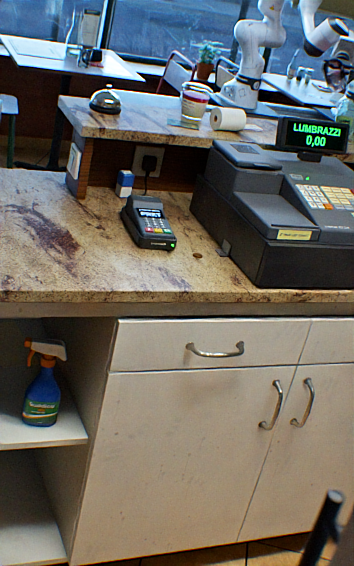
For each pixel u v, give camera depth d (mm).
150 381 1694
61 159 4922
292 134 1906
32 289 1458
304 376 1868
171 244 1739
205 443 1859
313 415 1954
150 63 5118
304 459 2032
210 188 1881
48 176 2008
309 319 1781
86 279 1541
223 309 1693
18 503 2044
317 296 1736
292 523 2160
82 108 1921
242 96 3525
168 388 1724
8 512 2007
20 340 2053
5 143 4900
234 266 1754
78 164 1873
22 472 2153
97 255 1650
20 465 2177
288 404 1898
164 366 1686
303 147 1929
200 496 1952
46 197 1877
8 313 1497
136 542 1953
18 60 3888
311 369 1865
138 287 1559
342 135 1967
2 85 4710
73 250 1646
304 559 488
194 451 1859
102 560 1941
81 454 1811
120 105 1937
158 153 2021
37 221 1739
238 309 1709
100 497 1821
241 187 1792
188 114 2058
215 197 1855
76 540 1867
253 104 3553
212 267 1723
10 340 2043
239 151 1840
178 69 4515
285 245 1643
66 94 4307
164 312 1637
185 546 2035
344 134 1969
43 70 3870
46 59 4044
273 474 2016
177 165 2071
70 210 1837
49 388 1713
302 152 1942
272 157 1860
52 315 1537
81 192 1902
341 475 2130
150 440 1786
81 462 1810
